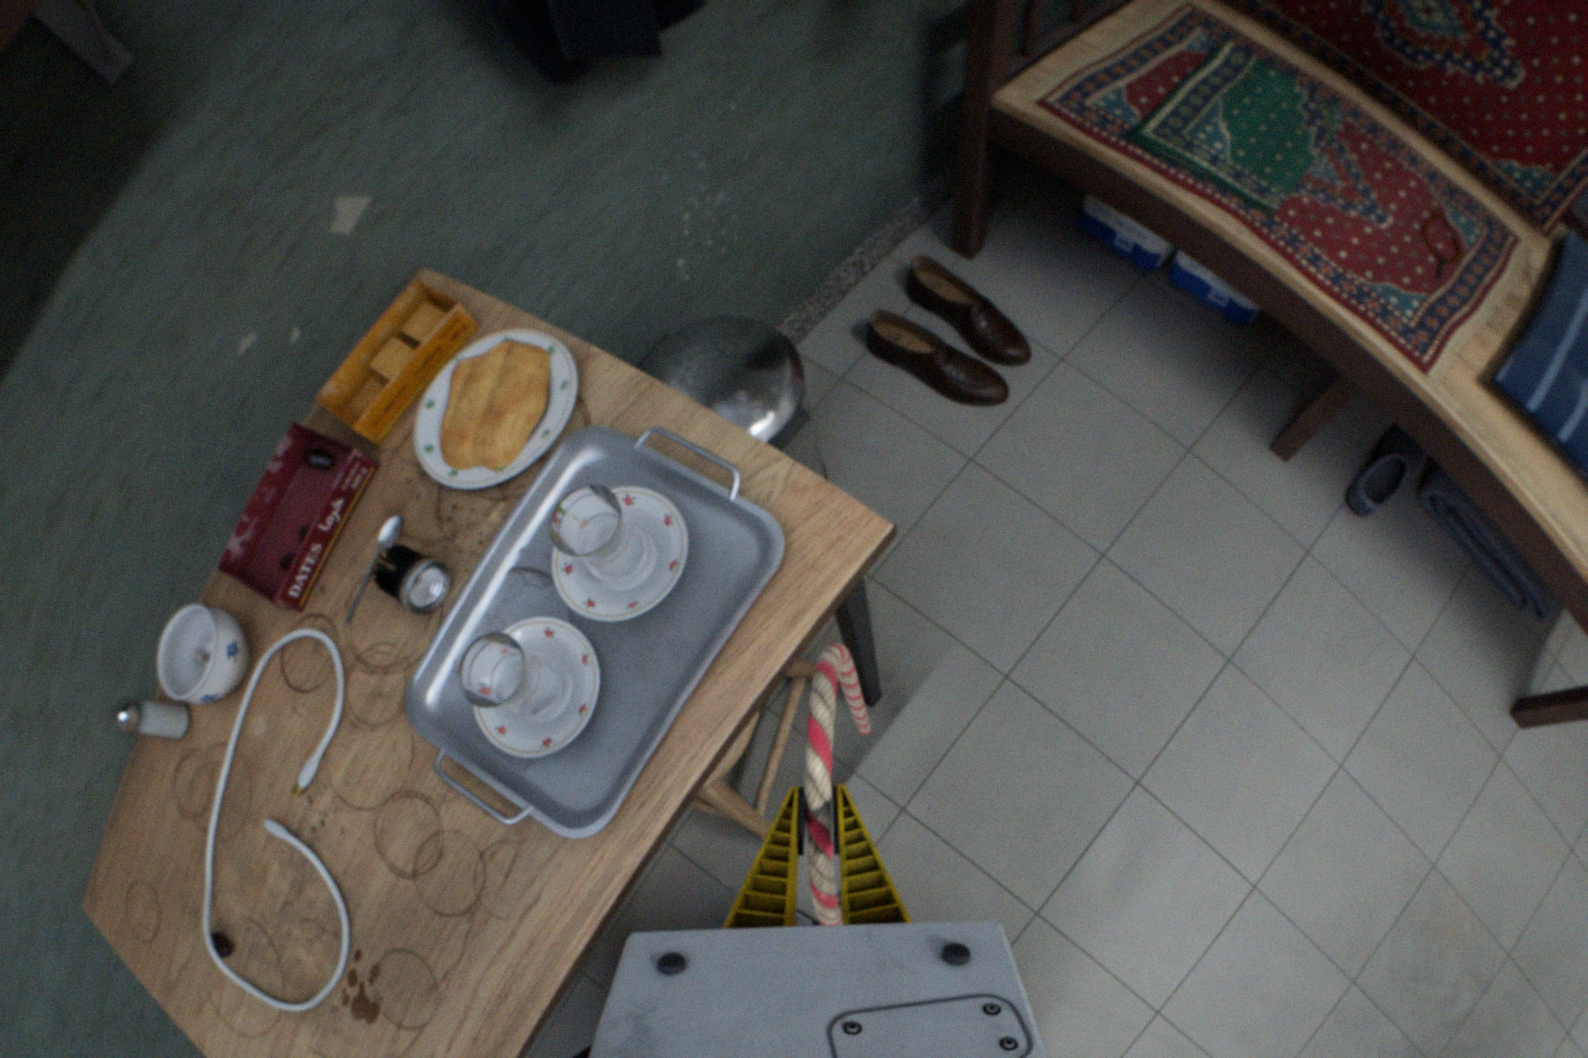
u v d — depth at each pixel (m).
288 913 0.597
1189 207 0.732
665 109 0.529
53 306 0.230
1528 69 0.412
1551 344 0.674
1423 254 0.705
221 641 0.504
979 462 1.190
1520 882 1.275
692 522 0.535
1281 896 1.299
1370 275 0.722
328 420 0.519
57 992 0.622
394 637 0.555
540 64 0.355
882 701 1.267
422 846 0.584
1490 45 0.416
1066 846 1.298
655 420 0.522
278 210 0.328
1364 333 0.748
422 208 0.437
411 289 0.462
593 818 0.570
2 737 0.410
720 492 0.514
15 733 0.423
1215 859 1.292
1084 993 1.338
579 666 0.542
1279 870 1.291
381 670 0.560
